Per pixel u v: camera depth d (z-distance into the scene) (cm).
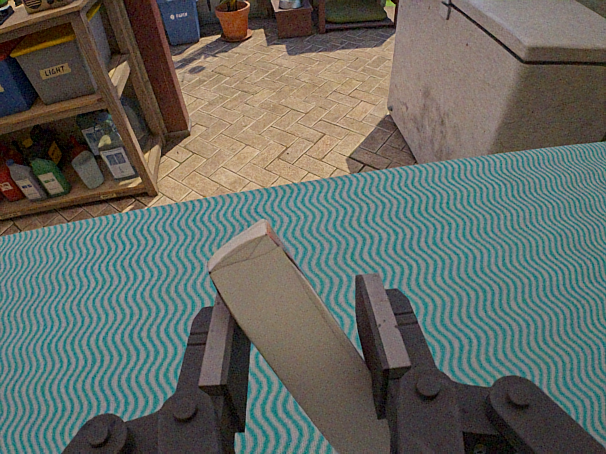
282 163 183.0
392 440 8.1
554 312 37.2
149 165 174.4
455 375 34.0
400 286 40.5
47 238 47.2
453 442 6.1
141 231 47.1
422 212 47.1
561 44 83.8
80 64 120.3
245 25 273.5
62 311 39.9
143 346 37.2
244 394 9.6
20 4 114.6
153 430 7.3
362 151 186.3
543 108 100.3
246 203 49.4
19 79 121.0
